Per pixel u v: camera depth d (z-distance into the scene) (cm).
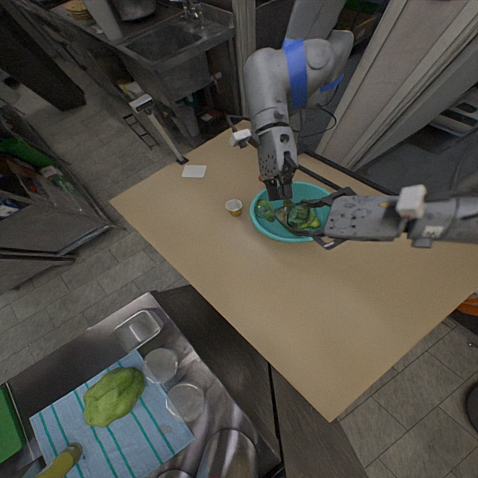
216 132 170.8
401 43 66.2
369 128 96.5
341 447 68.9
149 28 114.3
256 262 68.5
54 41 273.5
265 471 41.3
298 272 65.5
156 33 114.4
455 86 89.9
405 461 96.5
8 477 45.9
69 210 123.2
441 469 94.1
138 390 44.0
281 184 31.8
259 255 69.3
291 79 25.6
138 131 212.4
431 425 100.2
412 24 61.2
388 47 69.3
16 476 44.3
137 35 113.2
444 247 63.2
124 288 147.0
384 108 84.7
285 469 40.6
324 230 27.5
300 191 66.7
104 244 163.5
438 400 103.4
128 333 53.4
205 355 53.3
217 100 177.8
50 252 147.8
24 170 163.1
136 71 119.6
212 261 70.5
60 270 159.0
